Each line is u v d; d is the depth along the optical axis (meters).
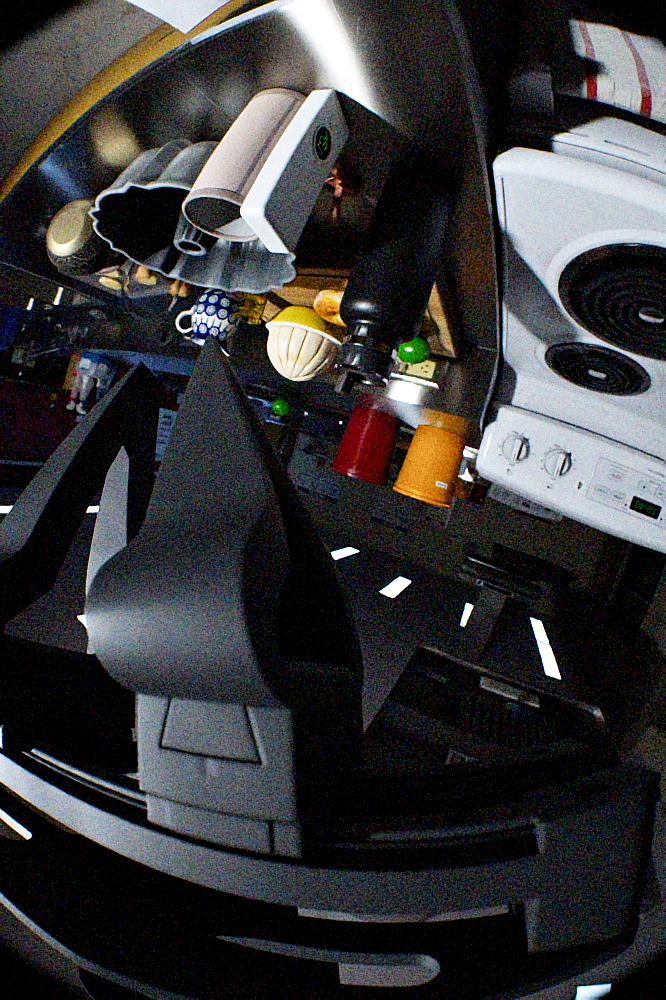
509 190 0.235
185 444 0.054
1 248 0.514
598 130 0.169
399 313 0.267
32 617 1.825
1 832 0.537
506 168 0.210
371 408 0.932
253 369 0.851
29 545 0.052
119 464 0.082
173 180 0.219
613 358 0.498
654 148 0.147
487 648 3.845
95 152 0.247
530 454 0.677
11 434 3.450
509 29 0.167
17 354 1.871
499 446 0.703
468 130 0.181
